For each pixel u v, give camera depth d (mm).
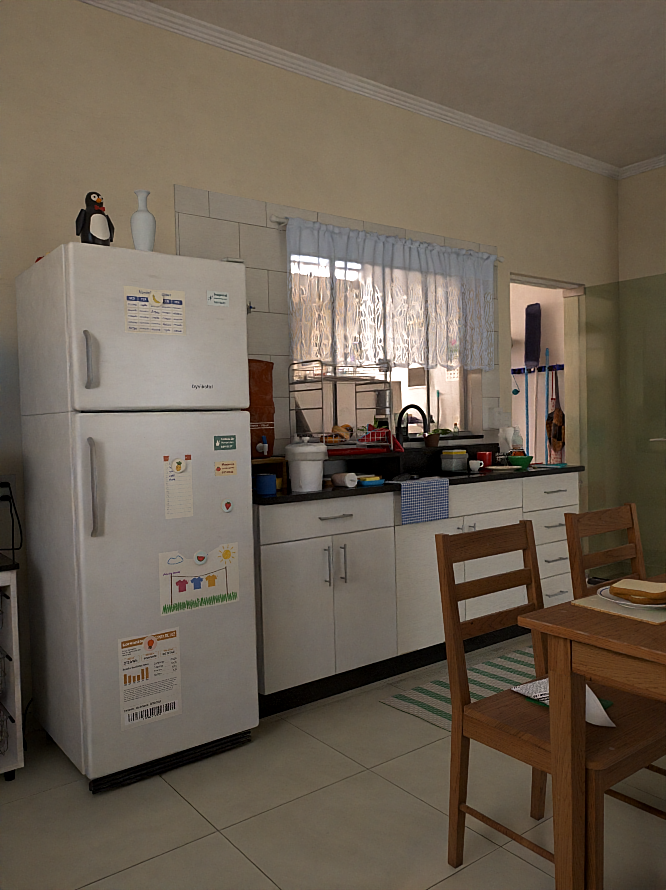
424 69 3608
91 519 2206
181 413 2386
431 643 3324
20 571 2751
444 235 4132
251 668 2562
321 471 2942
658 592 1511
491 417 4356
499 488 3603
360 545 3056
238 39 3253
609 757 1526
